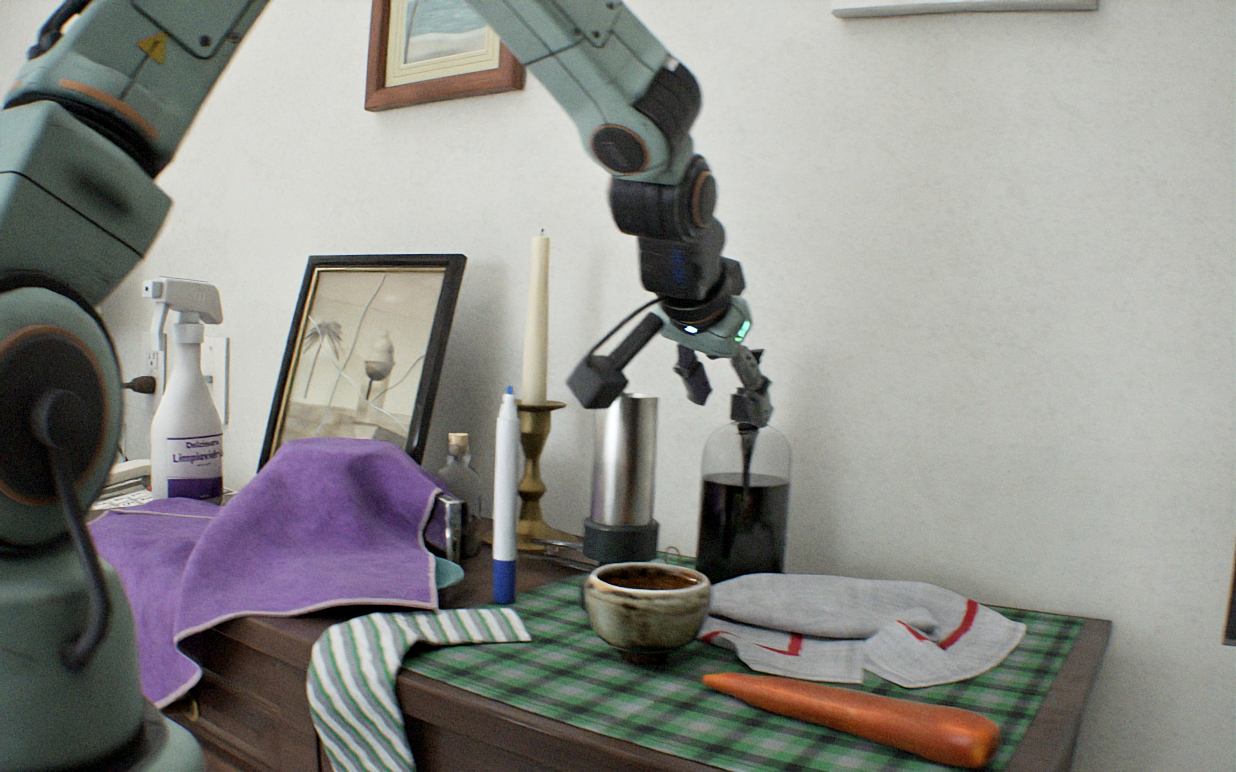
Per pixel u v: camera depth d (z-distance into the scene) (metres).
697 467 0.877
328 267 1.012
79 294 0.256
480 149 1.003
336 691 0.542
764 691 0.500
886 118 0.770
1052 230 0.700
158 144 0.280
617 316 0.918
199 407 0.912
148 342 1.369
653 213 0.518
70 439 0.235
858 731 0.461
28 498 0.232
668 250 0.556
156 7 0.279
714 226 0.562
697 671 0.567
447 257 0.939
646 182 0.516
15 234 0.235
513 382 0.987
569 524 0.955
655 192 0.513
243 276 1.234
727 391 0.859
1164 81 0.641
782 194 0.824
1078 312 0.692
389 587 0.647
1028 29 0.699
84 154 0.254
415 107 1.054
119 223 0.272
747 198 0.842
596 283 0.929
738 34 0.839
